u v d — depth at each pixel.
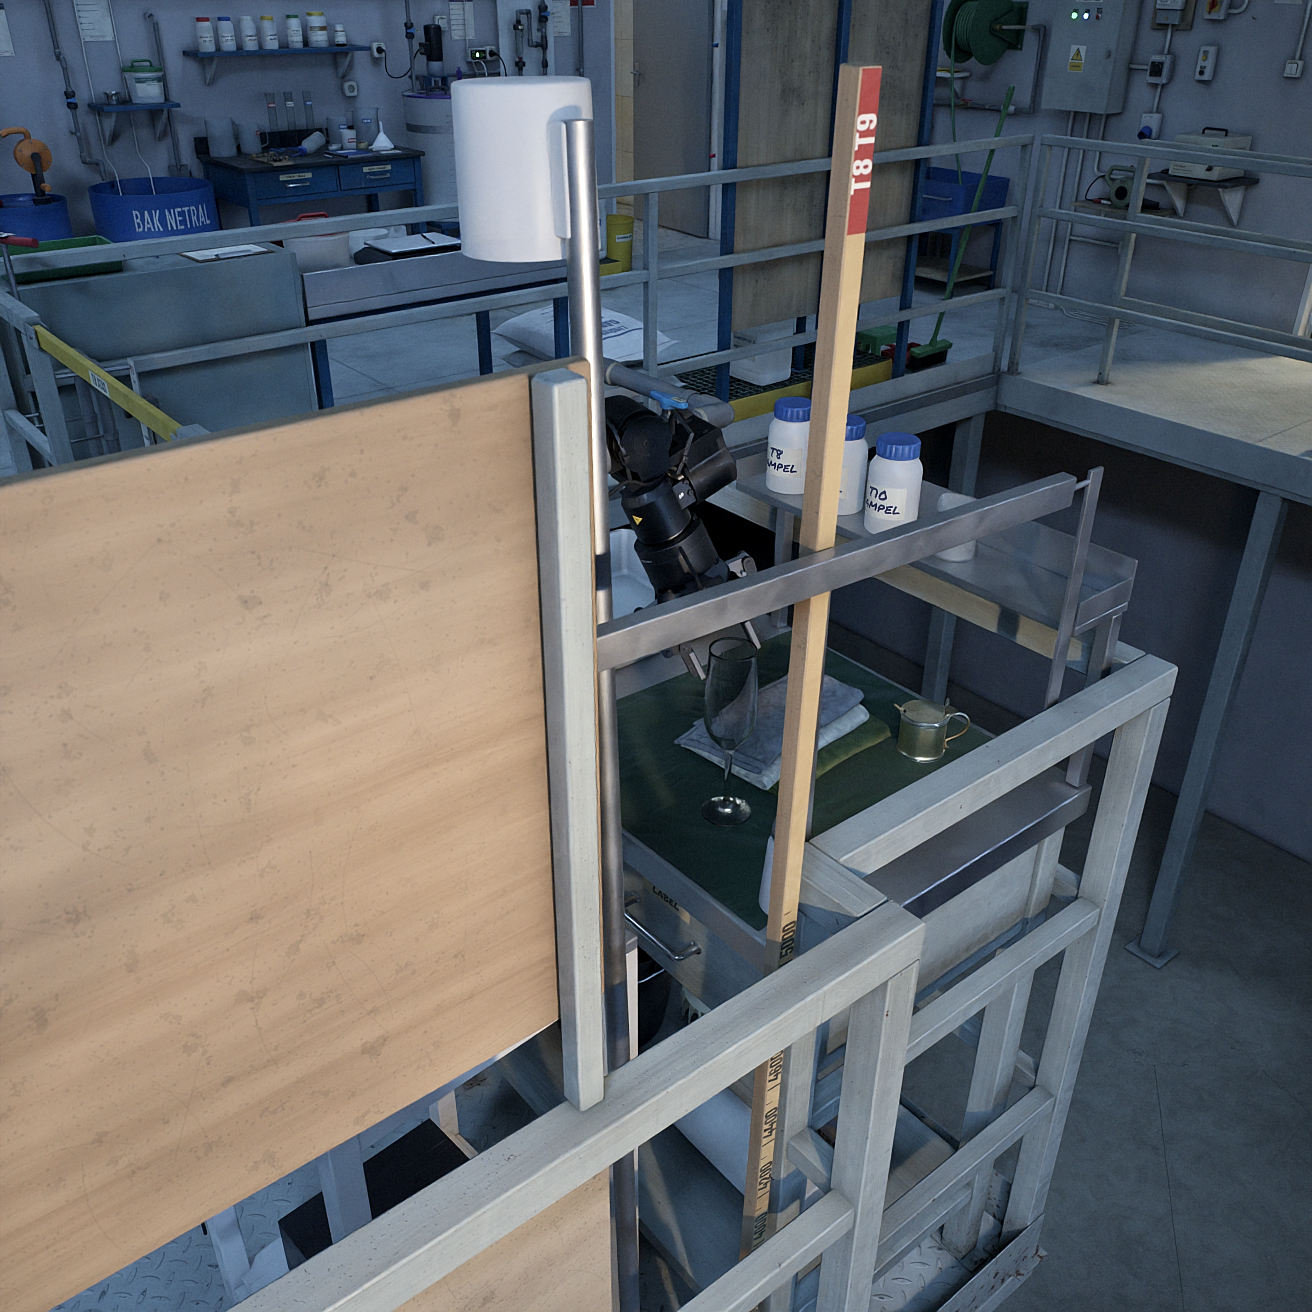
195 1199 0.674
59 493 0.483
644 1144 1.867
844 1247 1.193
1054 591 1.371
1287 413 5.442
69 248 3.473
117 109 5.751
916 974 1.033
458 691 0.652
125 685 0.532
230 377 3.631
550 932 0.777
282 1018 0.663
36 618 0.496
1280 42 5.843
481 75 7.073
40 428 3.353
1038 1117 1.682
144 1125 0.632
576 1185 0.830
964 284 7.574
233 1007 0.639
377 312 3.941
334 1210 1.110
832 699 1.543
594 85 7.560
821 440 0.789
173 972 0.606
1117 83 6.416
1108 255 6.857
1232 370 6.010
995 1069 1.681
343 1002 0.687
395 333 6.517
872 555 0.839
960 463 6.160
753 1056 0.914
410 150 6.402
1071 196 6.920
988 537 1.471
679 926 1.408
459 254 4.019
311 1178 2.008
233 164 5.939
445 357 6.132
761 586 0.785
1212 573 6.961
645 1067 0.875
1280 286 6.188
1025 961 1.445
